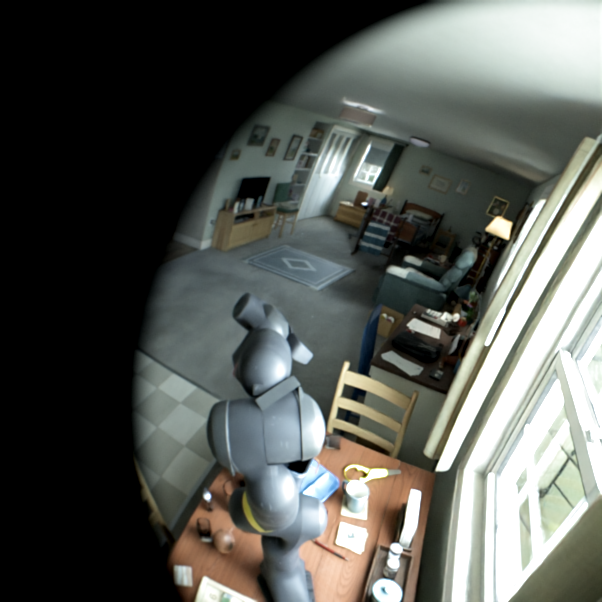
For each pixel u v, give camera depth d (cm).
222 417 39.4
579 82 72.5
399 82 123.7
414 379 203.9
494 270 576.4
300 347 84.8
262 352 46.0
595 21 38.3
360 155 637.2
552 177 345.6
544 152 212.8
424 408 216.2
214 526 75.1
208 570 63.3
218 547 68.2
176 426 146.1
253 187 337.5
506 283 106.4
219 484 86.8
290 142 376.6
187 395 167.6
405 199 714.9
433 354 227.9
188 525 67.8
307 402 50.8
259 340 47.9
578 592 16.5
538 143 188.8
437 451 133.5
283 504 47.5
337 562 96.0
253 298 67.0
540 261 100.1
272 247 416.1
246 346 47.1
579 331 111.3
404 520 114.5
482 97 121.5
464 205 742.9
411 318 265.0
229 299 272.3
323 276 421.2
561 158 209.1
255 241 404.7
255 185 339.4
